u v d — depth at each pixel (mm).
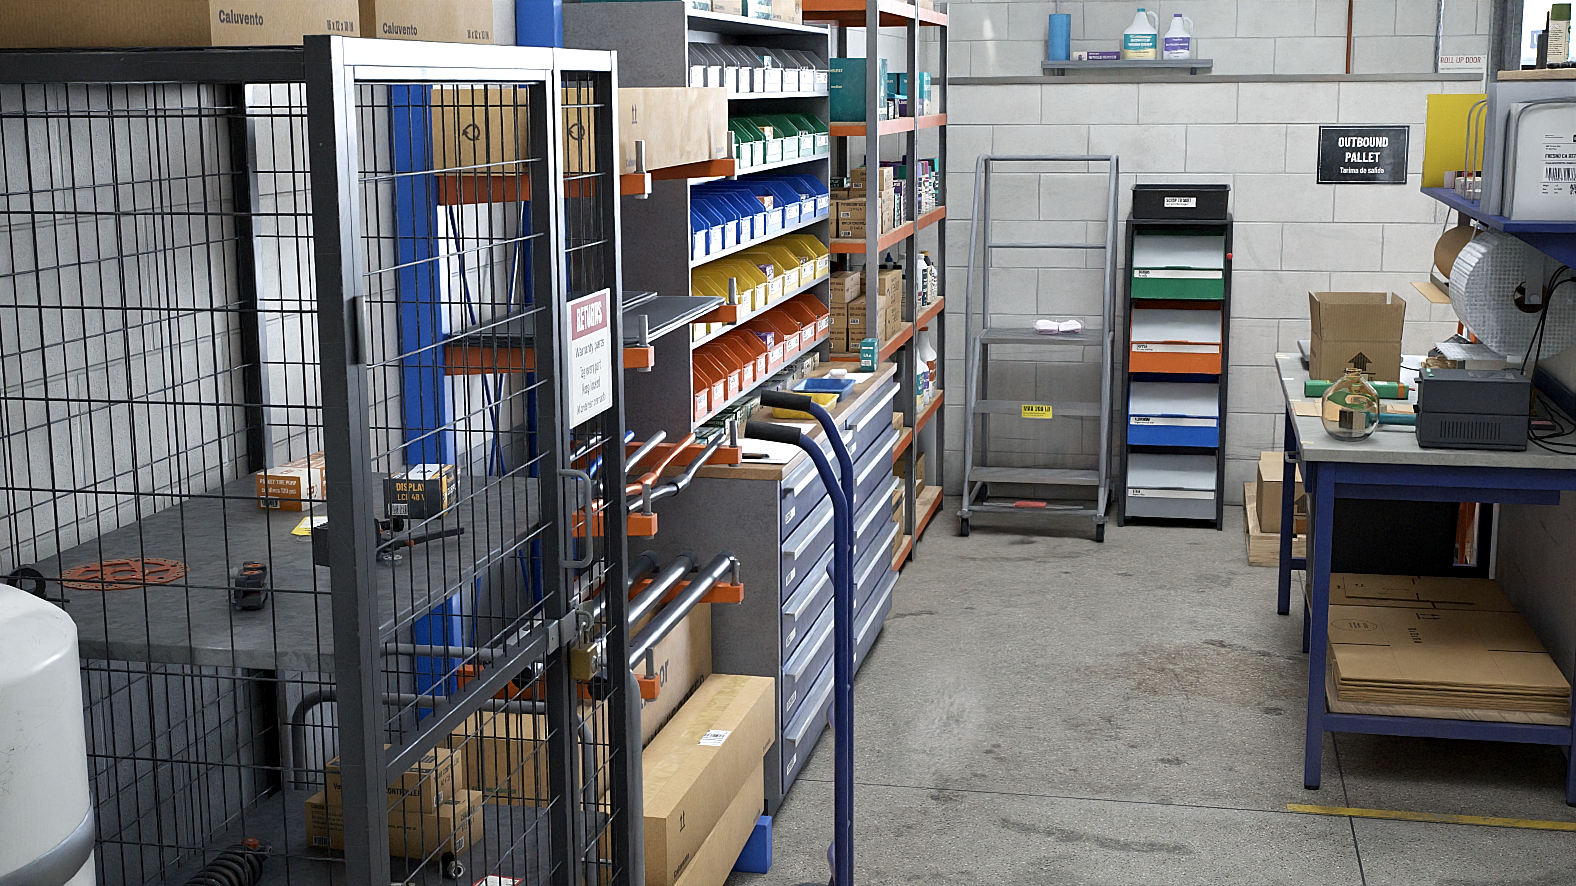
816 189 6312
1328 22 10308
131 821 2805
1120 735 5460
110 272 2707
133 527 2704
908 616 6699
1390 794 4993
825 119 6285
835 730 3467
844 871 3512
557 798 2770
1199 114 8150
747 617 4719
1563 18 5966
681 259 4591
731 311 4299
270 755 3206
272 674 3178
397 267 2151
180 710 2933
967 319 7754
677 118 3916
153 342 2825
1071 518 8192
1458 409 4798
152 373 2825
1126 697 5798
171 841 2919
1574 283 4985
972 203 8414
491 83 2421
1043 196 8346
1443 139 6224
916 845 4680
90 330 2662
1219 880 4462
